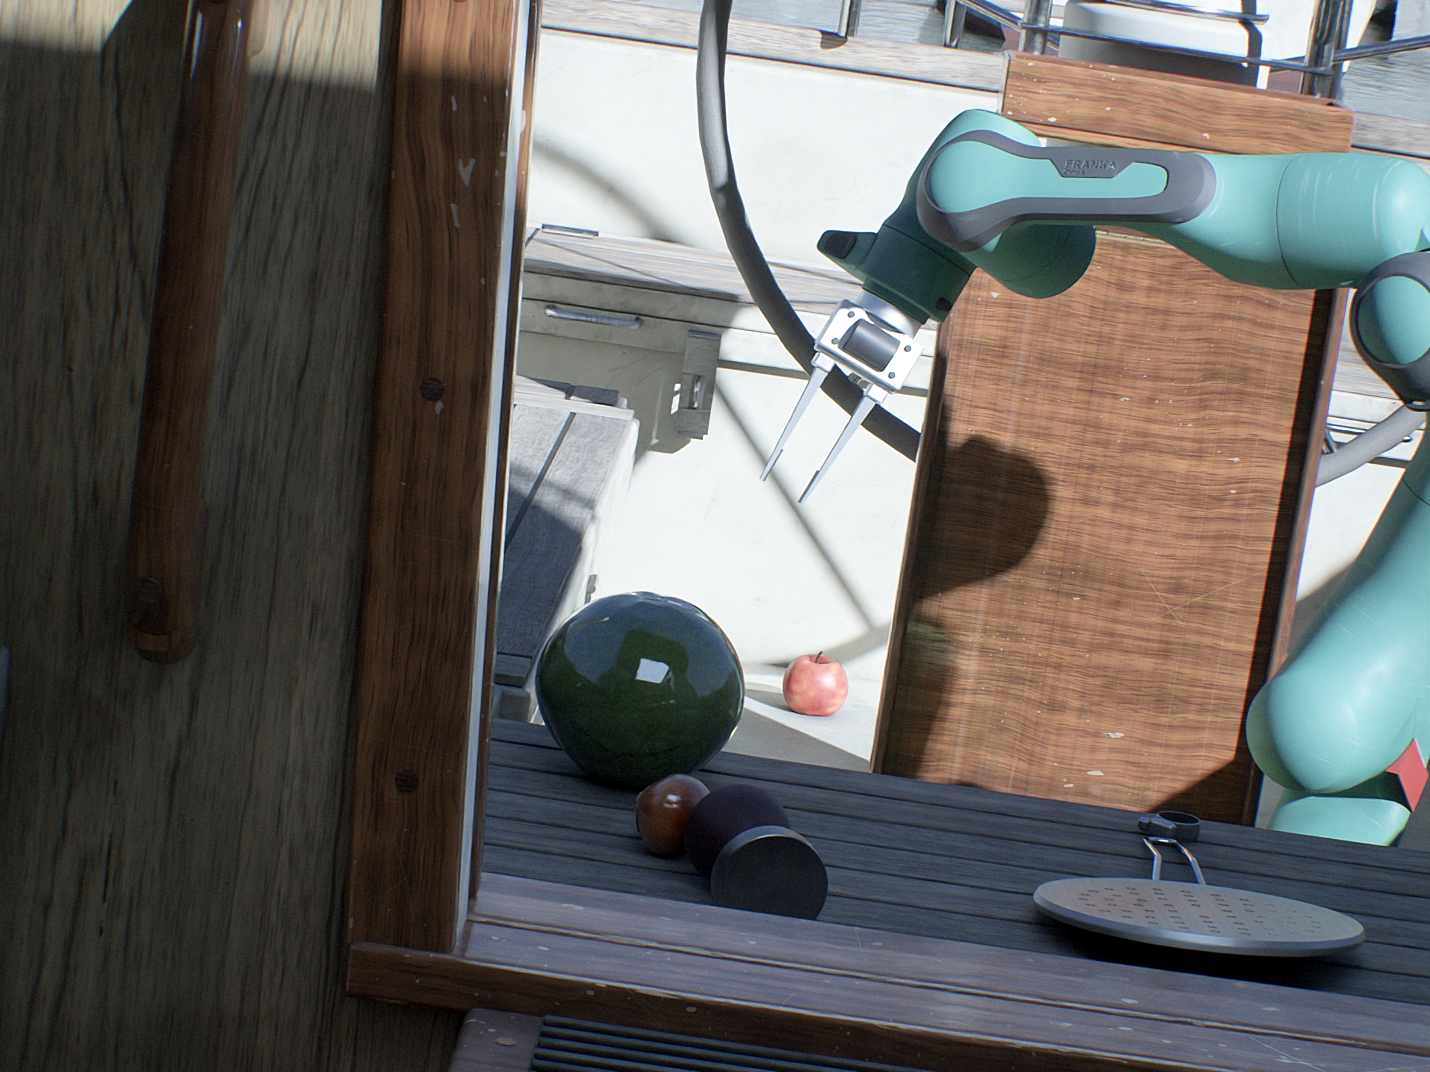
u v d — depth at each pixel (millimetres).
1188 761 3351
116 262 1468
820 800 2121
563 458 3021
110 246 1466
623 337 4098
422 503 1469
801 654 4179
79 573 1494
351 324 1468
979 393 3292
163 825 1514
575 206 4471
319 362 1472
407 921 1505
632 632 2051
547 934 1550
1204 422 3287
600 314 4094
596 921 1573
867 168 4444
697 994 1503
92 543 1492
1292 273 2863
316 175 1457
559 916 1573
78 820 1516
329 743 1504
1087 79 3179
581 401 3305
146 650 1477
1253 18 3341
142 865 1518
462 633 1479
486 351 1456
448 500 1468
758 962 1557
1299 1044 1538
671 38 4509
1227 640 3326
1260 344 3270
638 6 4506
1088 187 2896
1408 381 2746
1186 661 3332
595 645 2053
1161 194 2868
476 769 1567
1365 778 2826
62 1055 1538
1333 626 2819
